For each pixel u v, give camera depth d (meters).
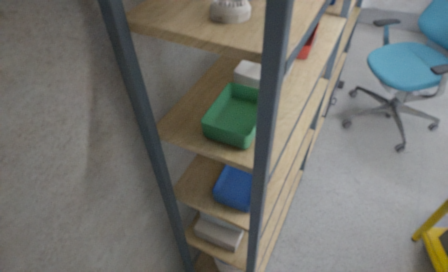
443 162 2.107
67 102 0.553
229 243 1.152
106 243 0.811
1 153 0.466
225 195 0.973
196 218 1.294
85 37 0.543
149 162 0.878
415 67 1.995
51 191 0.583
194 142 0.739
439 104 2.541
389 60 2.074
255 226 0.795
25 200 0.534
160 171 0.834
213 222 1.207
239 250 1.195
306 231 1.771
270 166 0.683
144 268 1.078
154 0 0.607
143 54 0.703
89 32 0.547
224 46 0.485
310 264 1.639
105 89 0.629
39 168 0.541
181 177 1.031
